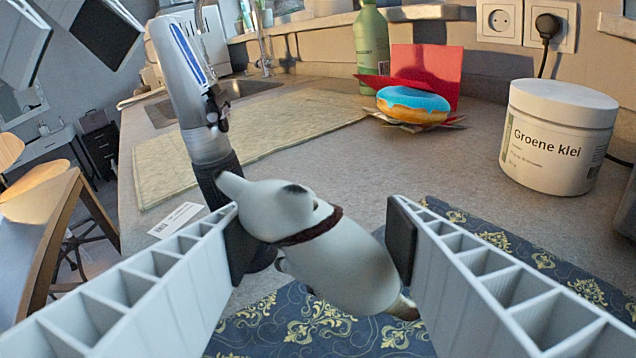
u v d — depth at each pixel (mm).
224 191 83
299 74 901
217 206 161
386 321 145
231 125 483
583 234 166
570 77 324
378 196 248
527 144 207
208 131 138
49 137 1982
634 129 259
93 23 78
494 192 228
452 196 232
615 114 156
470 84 462
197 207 273
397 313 105
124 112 954
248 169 330
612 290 121
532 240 174
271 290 176
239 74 1194
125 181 363
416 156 301
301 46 848
